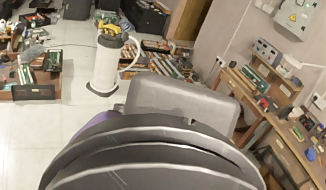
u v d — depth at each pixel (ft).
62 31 9.595
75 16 10.984
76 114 5.714
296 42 5.512
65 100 5.973
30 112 5.047
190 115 0.165
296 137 3.863
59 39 8.827
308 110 5.198
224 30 8.599
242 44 7.733
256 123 5.632
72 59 7.856
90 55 8.555
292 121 4.535
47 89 5.431
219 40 8.941
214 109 0.165
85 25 11.069
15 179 3.423
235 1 7.800
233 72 6.632
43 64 6.583
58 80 6.384
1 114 4.493
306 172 3.364
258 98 5.978
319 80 4.861
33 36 8.090
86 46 9.082
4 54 5.765
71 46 8.653
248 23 7.330
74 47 8.666
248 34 7.398
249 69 6.877
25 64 5.830
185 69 9.186
